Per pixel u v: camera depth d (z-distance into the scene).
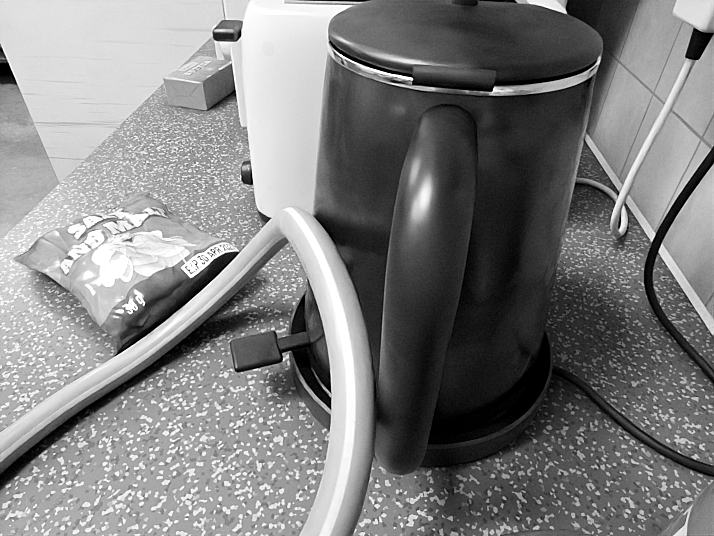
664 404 0.324
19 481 0.277
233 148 0.594
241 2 0.514
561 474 0.286
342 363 0.190
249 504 0.270
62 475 0.281
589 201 0.515
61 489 0.274
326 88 0.219
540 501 0.274
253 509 0.268
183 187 0.523
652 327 0.377
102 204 0.496
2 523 0.260
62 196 0.506
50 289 0.399
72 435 0.300
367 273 0.234
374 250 0.225
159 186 0.524
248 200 0.506
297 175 0.415
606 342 0.365
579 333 0.371
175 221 0.414
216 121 0.653
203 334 0.364
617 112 0.550
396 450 0.191
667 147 0.449
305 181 0.418
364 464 0.181
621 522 0.265
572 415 0.316
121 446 0.295
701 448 0.300
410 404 0.173
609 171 0.558
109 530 0.258
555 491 0.278
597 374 0.342
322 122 0.230
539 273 0.238
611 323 0.380
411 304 0.146
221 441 0.298
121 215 0.410
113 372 0.317
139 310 0.331
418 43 0.182
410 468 0.201
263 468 0.286
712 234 0.383
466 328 0.237
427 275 0.141
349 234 0.231
